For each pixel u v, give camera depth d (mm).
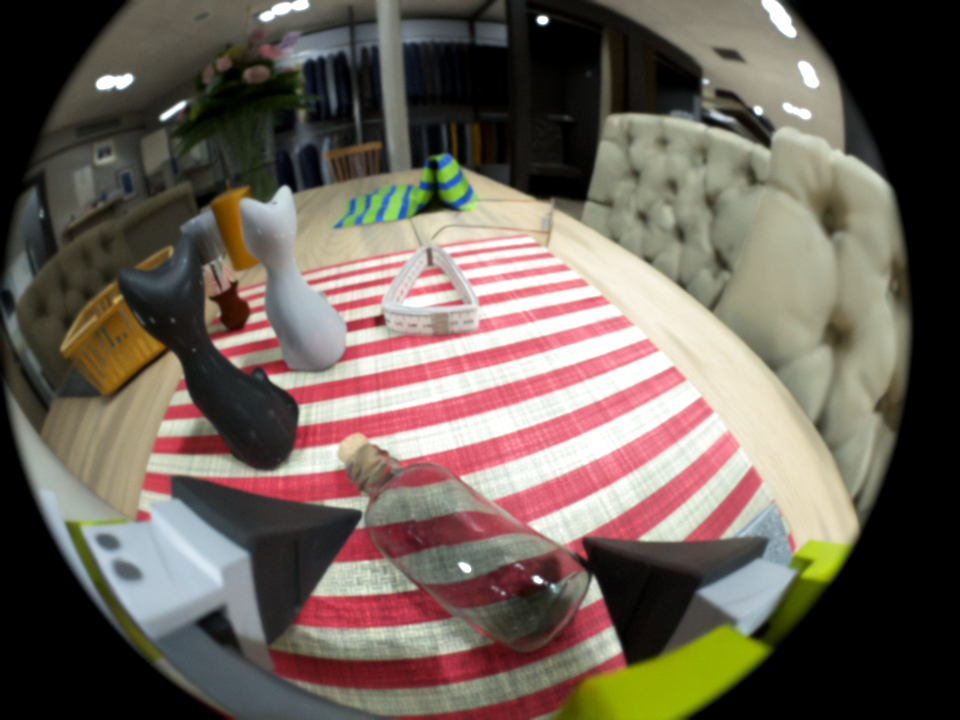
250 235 112
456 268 228
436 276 258
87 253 251
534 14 1621
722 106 833
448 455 123
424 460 121
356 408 145
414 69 2093
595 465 111
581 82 2669
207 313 237
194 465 103
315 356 157
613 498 96
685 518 78
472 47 2081
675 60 1690
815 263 90
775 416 99
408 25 2047
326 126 2600
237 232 289
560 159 3535
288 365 164
